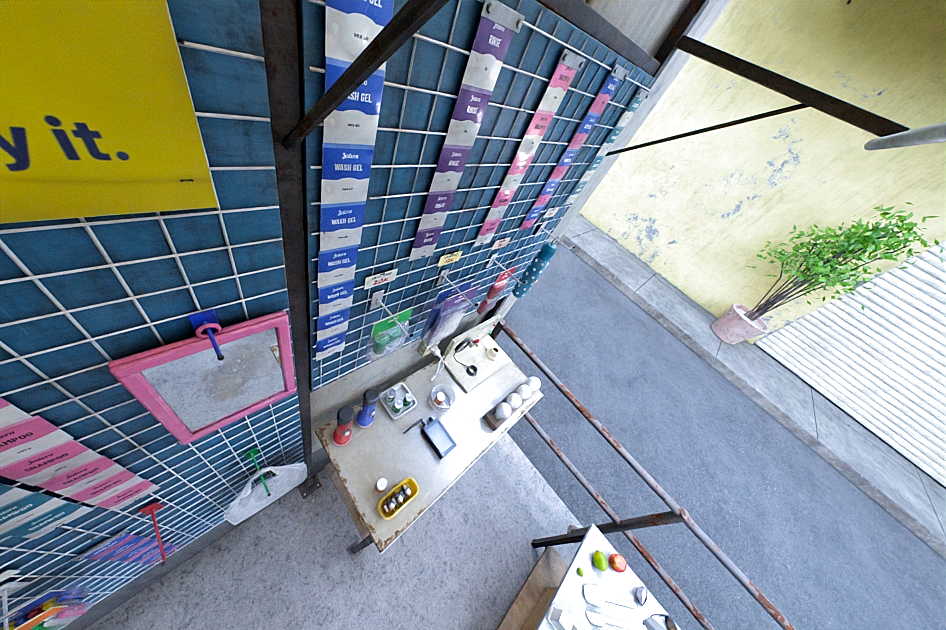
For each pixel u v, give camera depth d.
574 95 0.597
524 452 2.114
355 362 0.830
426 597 1.445
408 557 1.521
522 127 0.564
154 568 1.093
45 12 0.180
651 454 2.486
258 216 0.363
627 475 2.276
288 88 0.297
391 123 0.387
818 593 2.168
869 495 3.072
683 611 1.789
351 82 0.208
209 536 1.230
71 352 0.337
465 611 1.460
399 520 0.892
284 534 1.422
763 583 2.076
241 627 1.202
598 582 1.244
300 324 0.570
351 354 0.780
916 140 0.377
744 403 3.427
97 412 0.408
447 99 0.415
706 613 1.825
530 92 0.511
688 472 2.494
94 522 0.589
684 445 2.680
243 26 0.243
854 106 0.580
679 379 3.307
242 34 0.246
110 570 0.779
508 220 0.809
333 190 0.390
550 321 3.207
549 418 2.377
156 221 0.300
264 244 0.394
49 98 0.202
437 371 1.265
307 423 0.938
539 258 1.006
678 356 3.606
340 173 0.379
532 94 0.518
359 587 1.390
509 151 0.592
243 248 0.380
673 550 2.013
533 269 1.032
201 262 0.358
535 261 1.018
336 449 0.959
